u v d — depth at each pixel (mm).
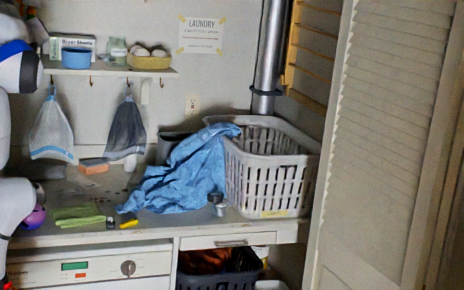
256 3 2830
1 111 1450
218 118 2756
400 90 1759
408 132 1734
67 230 2159
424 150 1687
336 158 2044
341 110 2005
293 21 2679
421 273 1735
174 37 2752
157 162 2683
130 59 2521
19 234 2103
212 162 2470
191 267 2455
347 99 1982
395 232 1803
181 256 2581
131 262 2196
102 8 2617
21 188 1586
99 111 2741
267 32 2780
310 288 2192
